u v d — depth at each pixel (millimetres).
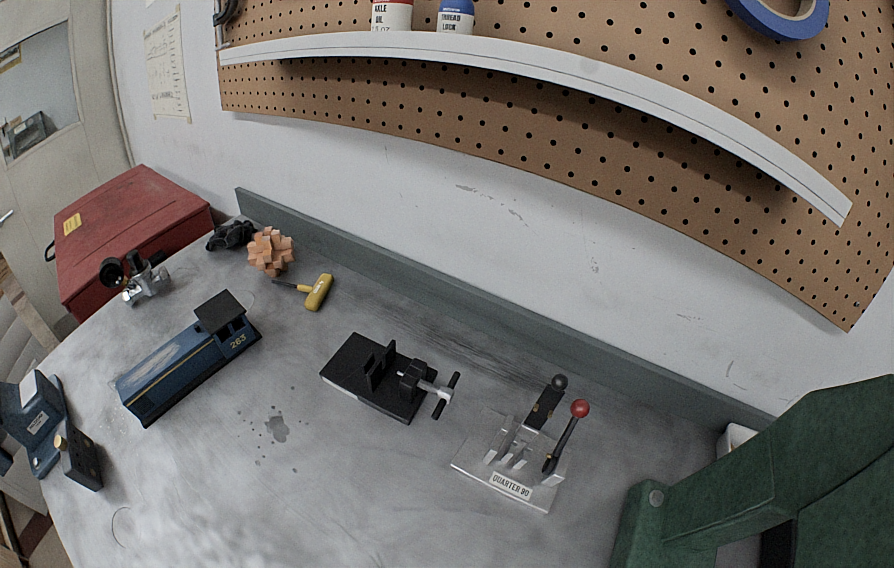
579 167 281
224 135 575
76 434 191
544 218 353
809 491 78
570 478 313
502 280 433
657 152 233
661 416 377
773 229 197
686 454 326
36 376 189
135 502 197
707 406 337
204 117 582
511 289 433
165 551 171
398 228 474
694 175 224
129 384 263
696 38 158
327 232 534
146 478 226
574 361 421
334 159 459
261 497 259
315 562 219
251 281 509
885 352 124
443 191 400
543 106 265
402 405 362
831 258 160
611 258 335
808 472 88
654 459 326
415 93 317
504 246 401
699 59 167
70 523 121
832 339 195
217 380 357
